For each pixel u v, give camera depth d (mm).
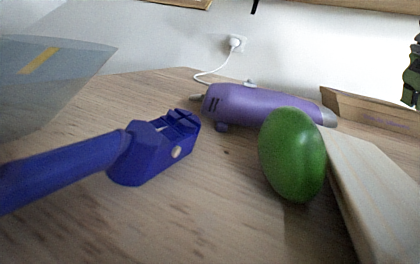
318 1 601
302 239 69
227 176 95
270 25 579
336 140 128
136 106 159
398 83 407
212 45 542
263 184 95
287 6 640
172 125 118
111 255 52
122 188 75
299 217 79
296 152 90
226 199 80
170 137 105
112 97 168
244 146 130
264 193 89
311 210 84
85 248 53
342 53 478
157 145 88
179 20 641
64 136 100
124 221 62
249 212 76
